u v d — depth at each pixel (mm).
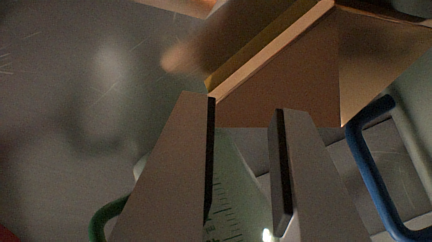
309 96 306
